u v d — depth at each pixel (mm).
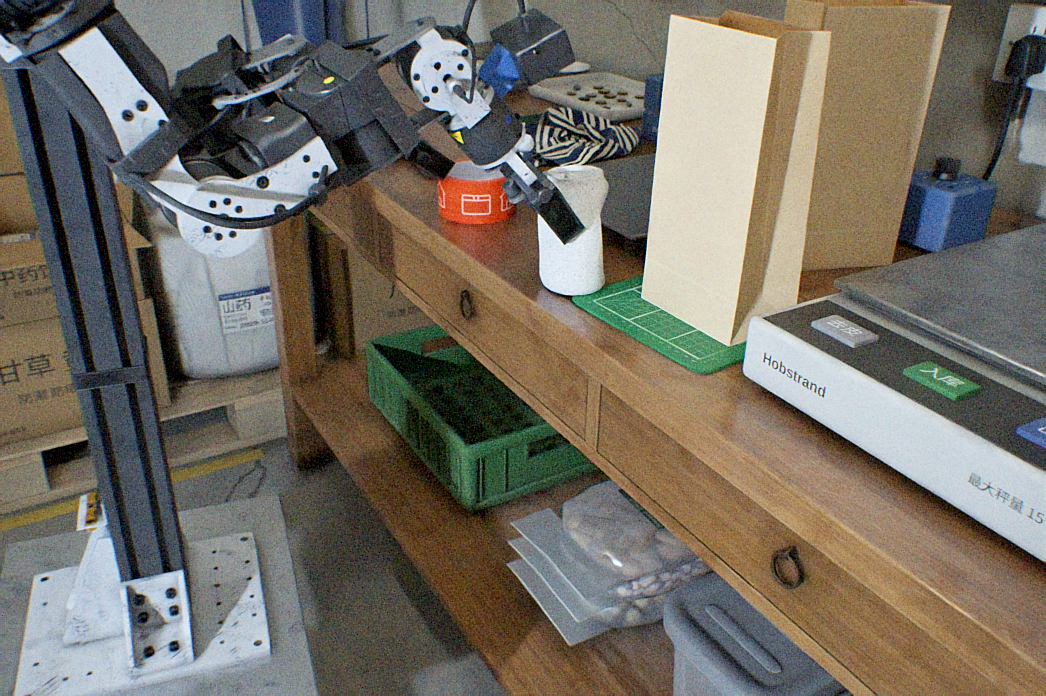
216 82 885
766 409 729
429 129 1454
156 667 947
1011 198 1166
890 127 920
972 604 542
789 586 701
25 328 1848
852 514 614
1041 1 1085
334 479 2051
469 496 1571
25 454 1906
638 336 830
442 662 1593
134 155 637
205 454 2112
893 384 639
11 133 2122
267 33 2424
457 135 796
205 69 907
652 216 862
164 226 1996
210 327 2077
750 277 800
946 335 682
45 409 1930
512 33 790
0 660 974
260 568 1100
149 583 969
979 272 777
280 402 2155
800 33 729
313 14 2311
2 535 1874
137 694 936
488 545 1527
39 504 1962
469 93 761
